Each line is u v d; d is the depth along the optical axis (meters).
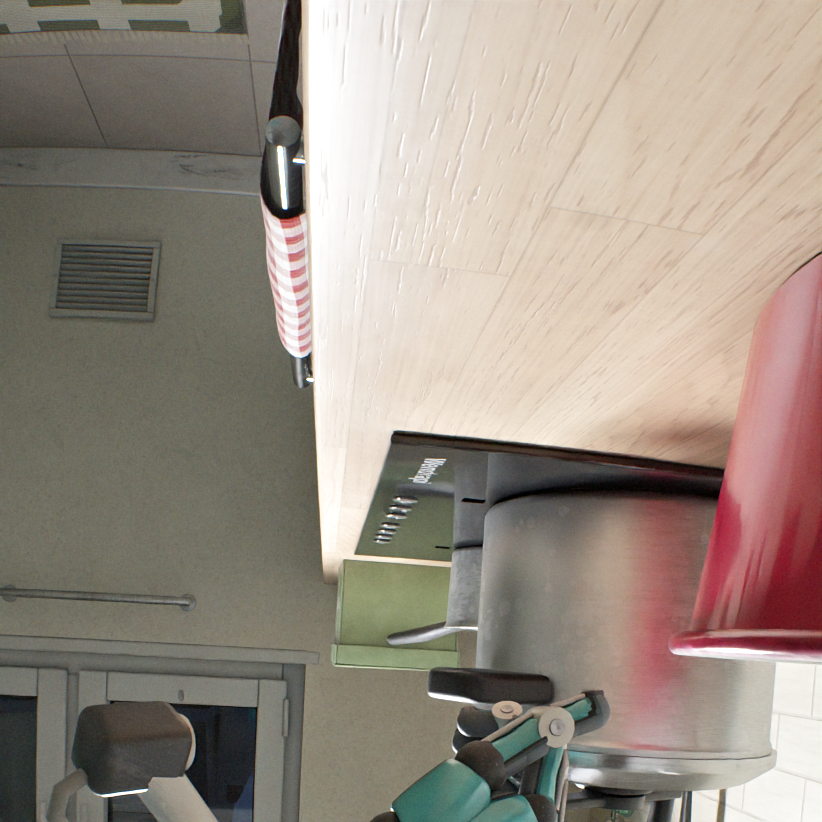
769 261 0.203
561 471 0.460
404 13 0.123
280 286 0.643
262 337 1.618
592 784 0.514
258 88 1.342
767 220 0.182
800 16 0.112
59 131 1.453
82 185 1.528
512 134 0.158
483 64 0.136
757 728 0.524
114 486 1.598
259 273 1.606
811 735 0.977
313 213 0.197
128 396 1.588
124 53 1.221
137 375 1.587
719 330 0.254
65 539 1.591
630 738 0.494
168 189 1.558
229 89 1.343
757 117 0.143
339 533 0.847
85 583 1.604
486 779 0.208
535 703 0.505
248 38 1.198
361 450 0.465
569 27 0.124
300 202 0.518
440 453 0.435
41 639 1.597
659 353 0.281
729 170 0.163
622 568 0.490
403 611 1.142
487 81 0.141
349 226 0.203
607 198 0.181
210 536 1.634
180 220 1.573
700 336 0.261
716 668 0.497
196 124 1.455
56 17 1.099
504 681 0.490
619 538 0.490
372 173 0.177
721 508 0.236
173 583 1.630
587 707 0.221
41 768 1.667
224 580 1.645
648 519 0.485
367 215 0.197
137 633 1.627
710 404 0.334
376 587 1.133
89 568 1.603
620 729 0.495
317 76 0.141
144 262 1.557
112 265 1.555
